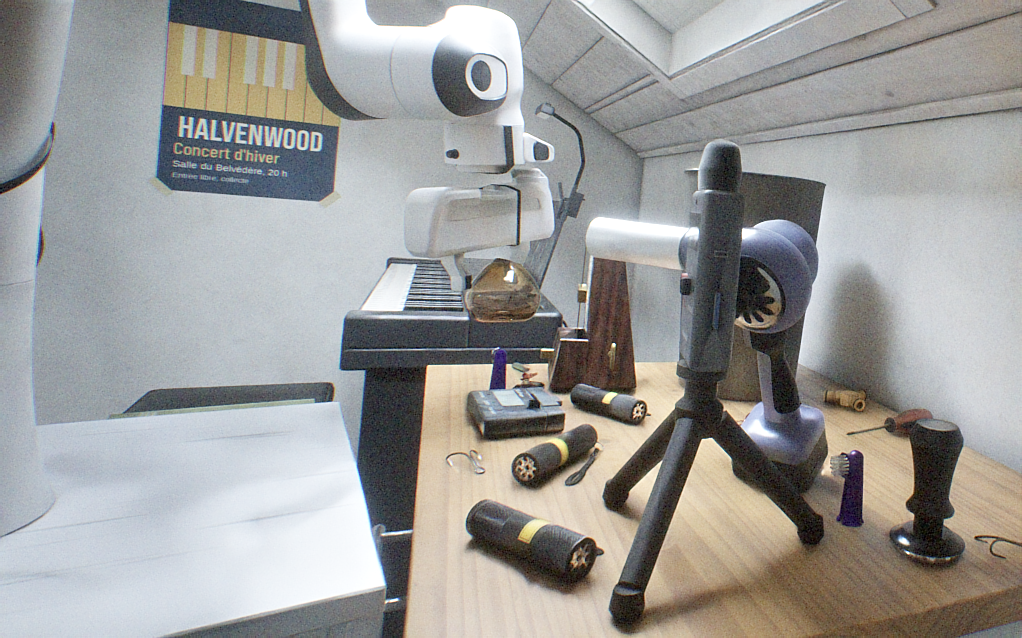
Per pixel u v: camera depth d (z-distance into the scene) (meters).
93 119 1.705
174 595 0.364
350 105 0.731
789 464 0.627
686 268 0.529
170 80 1.764
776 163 1.407
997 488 0.696
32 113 0.409
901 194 1.018
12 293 0.415
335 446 0.577
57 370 1.700
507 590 0.437
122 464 0.512
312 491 0.492
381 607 0.386
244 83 1.831
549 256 1.431
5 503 0.411
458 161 0.808
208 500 0.468
